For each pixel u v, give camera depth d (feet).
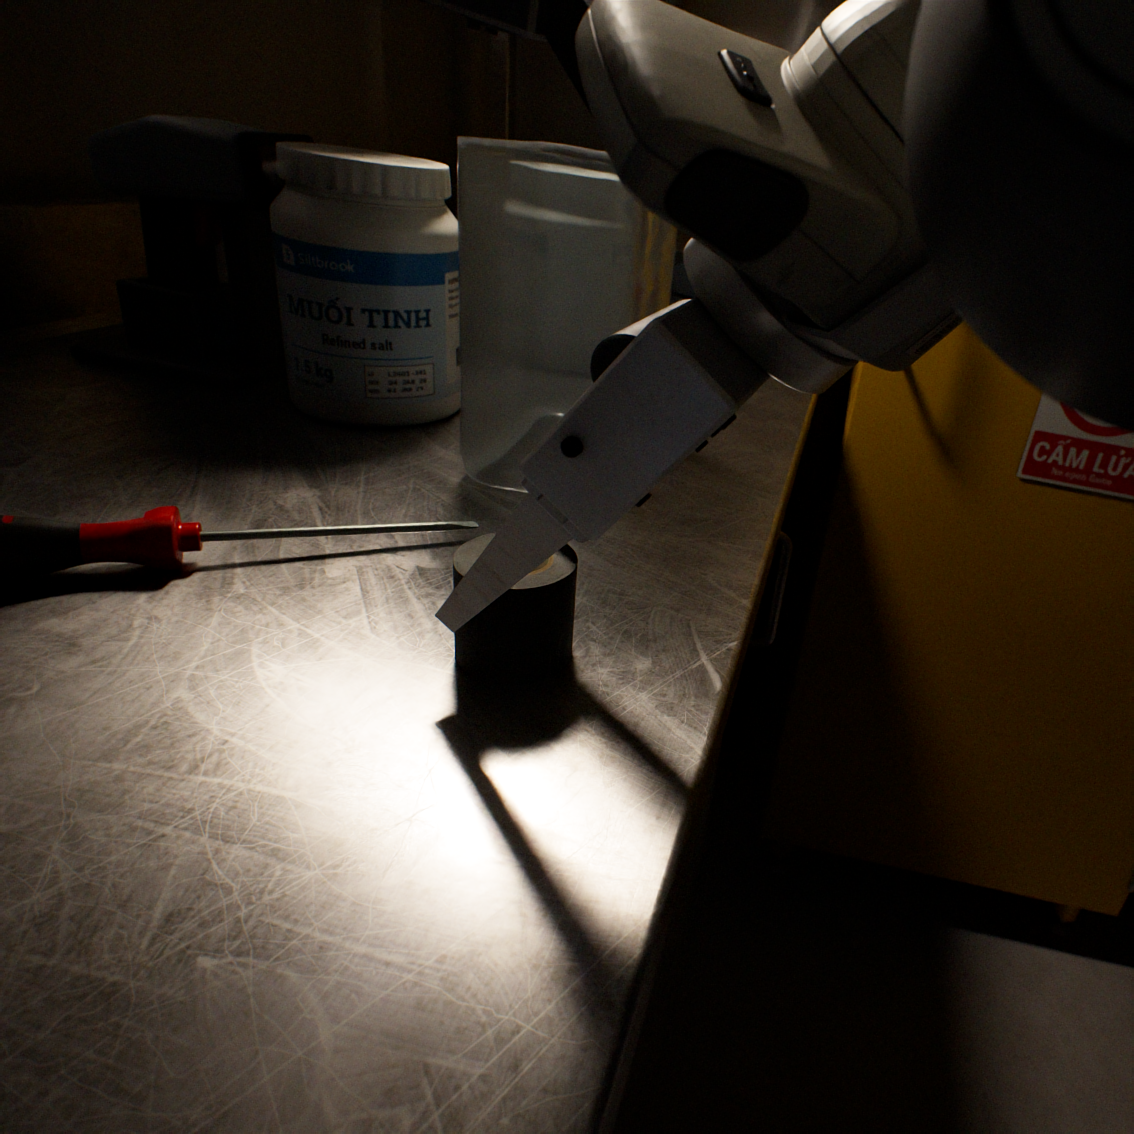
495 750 0.975
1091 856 3.910
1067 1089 3.630
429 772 0.928
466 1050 0.664
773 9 3.864
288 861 0.796
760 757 5.280
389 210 1.646
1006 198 0.301
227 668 1.032
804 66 0.655
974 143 0.306
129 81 2.324
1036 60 0.272
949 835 3.974
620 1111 1.918
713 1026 3.634
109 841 0.785
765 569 1.546
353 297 1.666
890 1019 3.796
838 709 3.737
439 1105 0.625
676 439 0.715
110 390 1.779
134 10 2.295
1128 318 0.290
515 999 0.708
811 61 0.649
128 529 1.153
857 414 3.121
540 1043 0.678
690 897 3.100
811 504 4.951
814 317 0.691
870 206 0.616
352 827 0.844
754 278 0.652
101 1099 0.595
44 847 0.769
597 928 0.783
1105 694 3.510
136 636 1.060
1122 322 0.293
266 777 0.885
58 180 2.181
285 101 2.934
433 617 1.201
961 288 0.365
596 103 0.581
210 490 1.443
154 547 1.159
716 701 1.127
